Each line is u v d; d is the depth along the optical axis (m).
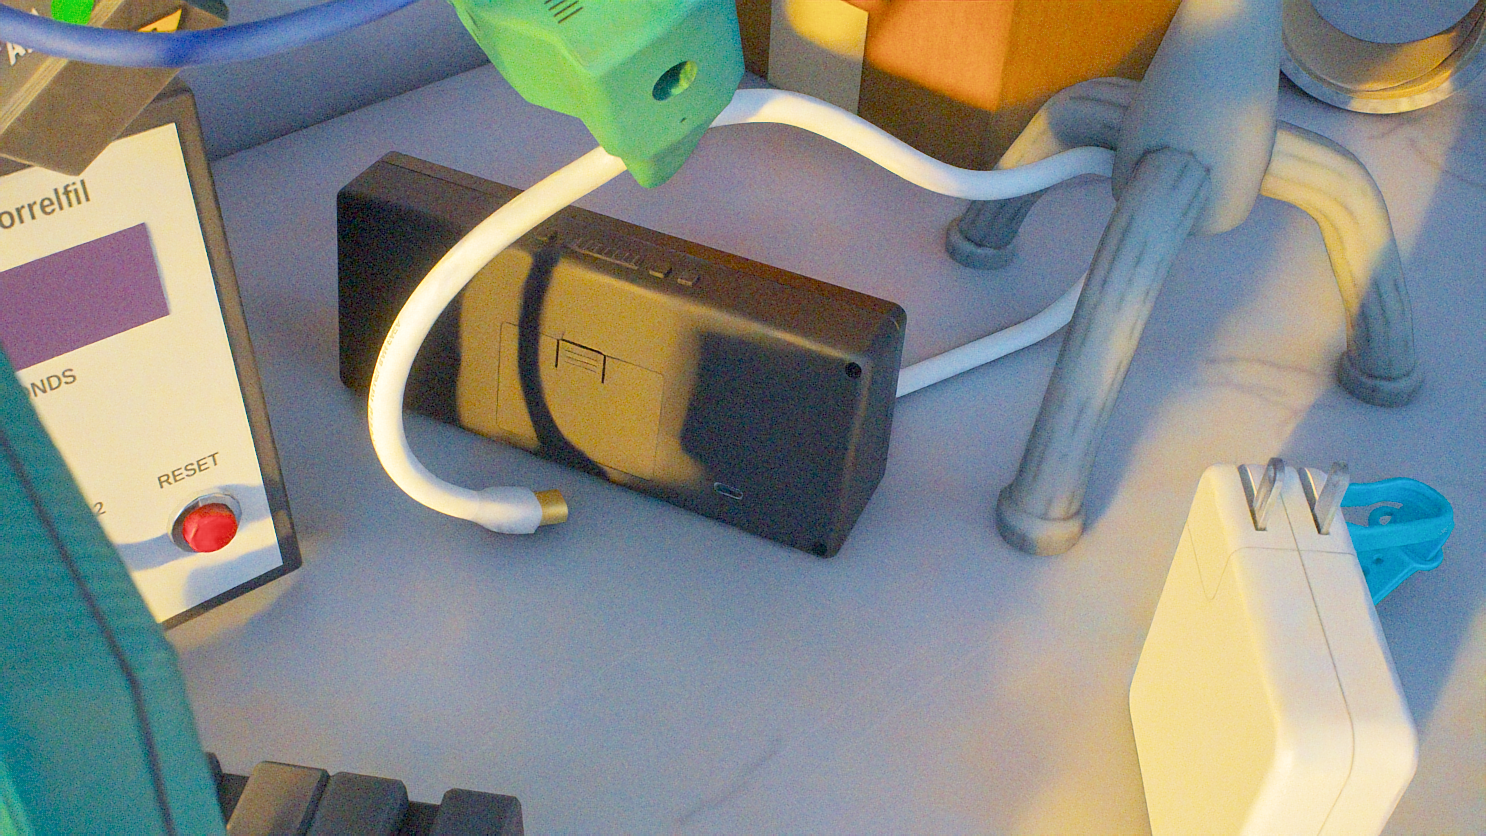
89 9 0.234
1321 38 0.628
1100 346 0.396
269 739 0.362
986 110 0.536
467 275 0.348
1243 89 0.392
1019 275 0.518
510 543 0.414
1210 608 0.314
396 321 0.352
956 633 0.395
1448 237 0.545
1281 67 0.613
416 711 0.370
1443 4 0.691
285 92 0.577
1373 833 0.280
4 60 0.240
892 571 0.411
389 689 0.375
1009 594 0.406
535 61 0.270
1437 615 0.406
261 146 0.562
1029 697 0.380
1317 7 0.683
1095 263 0.398
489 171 0.555
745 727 0.370
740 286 0.397
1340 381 0.479
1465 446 0.459
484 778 0.356
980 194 0.405
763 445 0.402
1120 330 0.395
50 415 0.319
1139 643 0.395
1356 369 0.471
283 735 0.363
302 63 0.575
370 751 0.361
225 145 0.571
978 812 0.354
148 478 0.345
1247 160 0.404
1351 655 0.281
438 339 0.433
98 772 0.100
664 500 0.425
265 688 0.374
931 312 0.500
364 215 0.425
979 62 0.528
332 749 0.361
